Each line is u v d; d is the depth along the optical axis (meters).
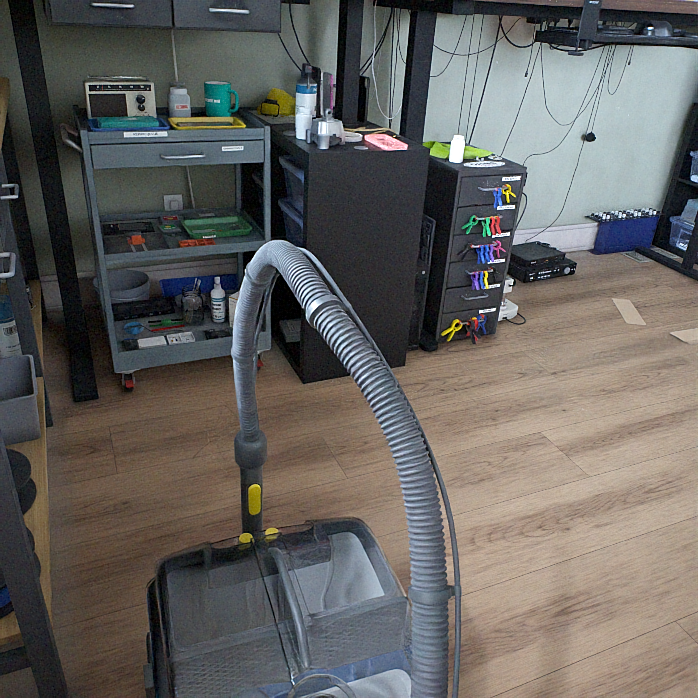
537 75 2.909
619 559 1.559
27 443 1.539
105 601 1.373
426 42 2.146
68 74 2.189
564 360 2.413
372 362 0.564
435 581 0.536
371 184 1.913
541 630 1.371
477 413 2.073
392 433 0.550
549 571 1.514
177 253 1.867
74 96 2.227
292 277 0.633
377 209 1.962
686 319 2.795
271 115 2.248
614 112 3.179
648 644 1.355
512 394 2.184
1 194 1.332
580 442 1.967
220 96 1.922
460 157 2.224
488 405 2.117
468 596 1.438
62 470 1.725
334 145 1.899
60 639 1.289
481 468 1.831
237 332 0.937
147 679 0.947
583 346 2.520
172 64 2.300
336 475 1.770
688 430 2.056
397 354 2.269
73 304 2.119
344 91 2.140
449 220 2.233
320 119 1.881
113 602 1.372
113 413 1.962
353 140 1.957
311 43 2.455
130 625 1.325
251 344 0.963
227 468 1.770
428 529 0.539
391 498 1.702
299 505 1.660
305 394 2.113
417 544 0.540
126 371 1.983
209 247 1.897
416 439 0.549
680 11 2.146
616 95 3.135
